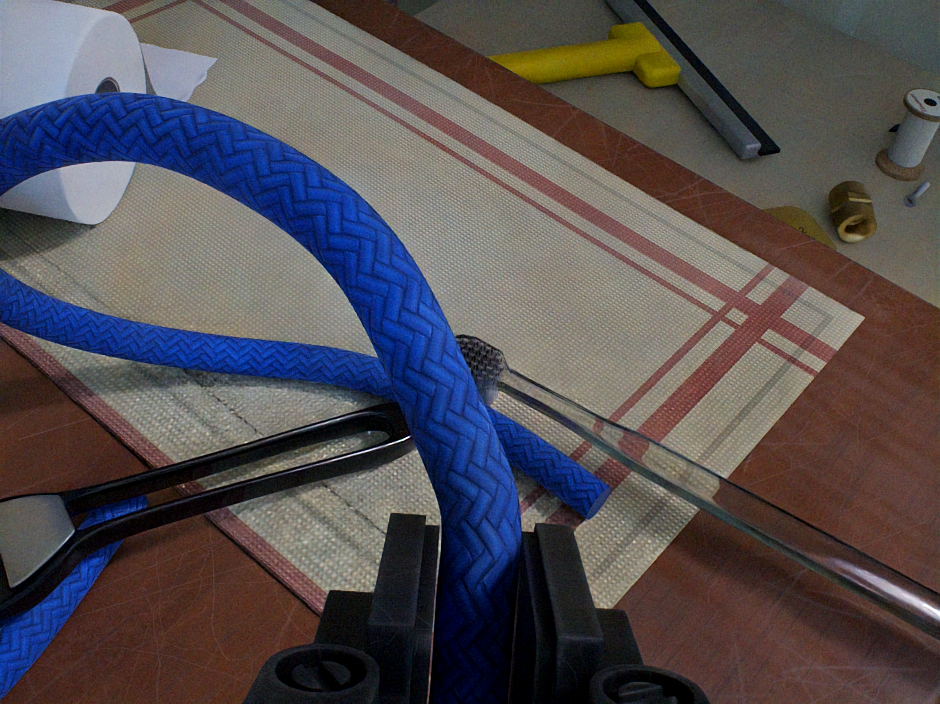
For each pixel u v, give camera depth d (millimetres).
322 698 105
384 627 117
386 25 470
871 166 663
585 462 318
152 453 303
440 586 147
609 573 293
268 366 319
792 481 322
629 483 315
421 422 147
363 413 309
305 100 425
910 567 306
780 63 734
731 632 286
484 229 384
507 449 308
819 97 710
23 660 251
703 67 698
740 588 295
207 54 439
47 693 255
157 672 261
